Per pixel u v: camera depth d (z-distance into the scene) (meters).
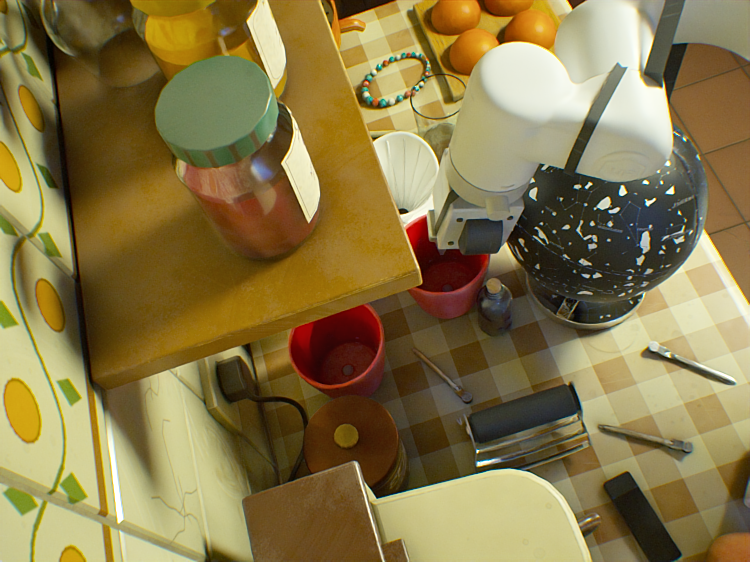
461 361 0.903
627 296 0.755
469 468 0.846
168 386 0.595
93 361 0.454
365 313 0.861
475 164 0.609
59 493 0.373
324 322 0.889
